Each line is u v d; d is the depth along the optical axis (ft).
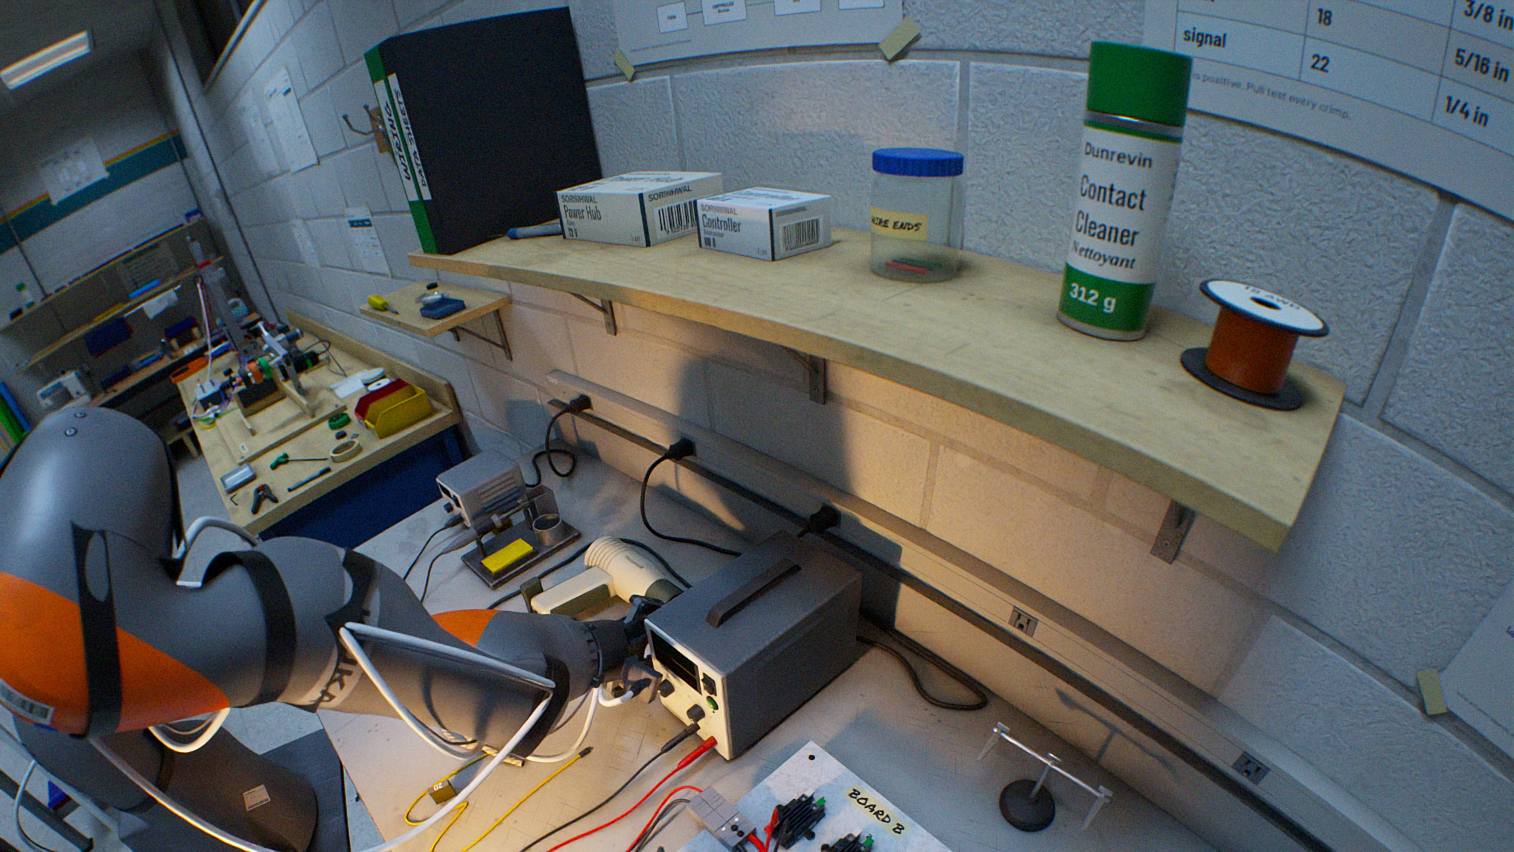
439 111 2.125
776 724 2.810
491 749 2.875
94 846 6.640
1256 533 0.847
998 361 1.192
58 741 1.900
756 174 2.152
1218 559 1.667
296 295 9.388
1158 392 1.070
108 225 10.654
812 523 2.846
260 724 7.525
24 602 0.954
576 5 2.107
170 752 2.364
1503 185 0.519
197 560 10.527
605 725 2.936
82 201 9.929
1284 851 1.830
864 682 2.886
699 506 3.794
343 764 3.006
